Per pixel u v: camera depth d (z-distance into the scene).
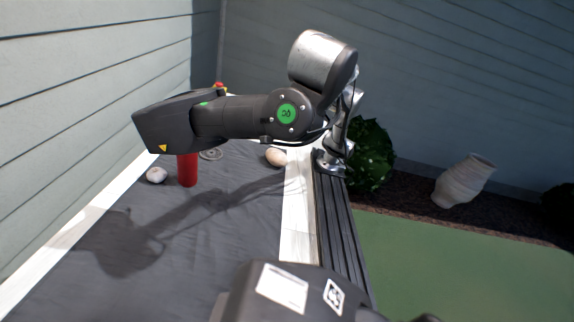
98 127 0.692
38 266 0.400
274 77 2.087
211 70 1.831
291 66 0.255
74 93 0.581
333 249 0.565
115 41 0.684
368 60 2.003
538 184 3.026
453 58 1.996
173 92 1.191
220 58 1.971
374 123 1.851
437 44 1.925
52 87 0.521
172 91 1.177
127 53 0.747
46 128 0.523
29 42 0.452
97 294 0.391
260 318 0.102
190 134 0.312
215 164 0.748
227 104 0.292
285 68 2.036
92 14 0.580
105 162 0.760
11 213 0.492
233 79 2.094
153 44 0.892
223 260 0.501
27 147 0.489
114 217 0.507
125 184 0.585
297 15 1.779
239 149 0.855
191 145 0.319
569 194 2.612
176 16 1.042
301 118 0.248
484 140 2.563
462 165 2.219
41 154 0.529
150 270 0.444
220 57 1.966
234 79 2.094
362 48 1.938
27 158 0.499
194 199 0.610
